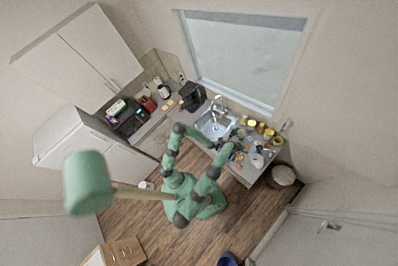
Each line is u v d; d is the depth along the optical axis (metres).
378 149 0.526
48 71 1.220
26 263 1.489
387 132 0.463
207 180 0.796
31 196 1.994
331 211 0.934
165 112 2.075
